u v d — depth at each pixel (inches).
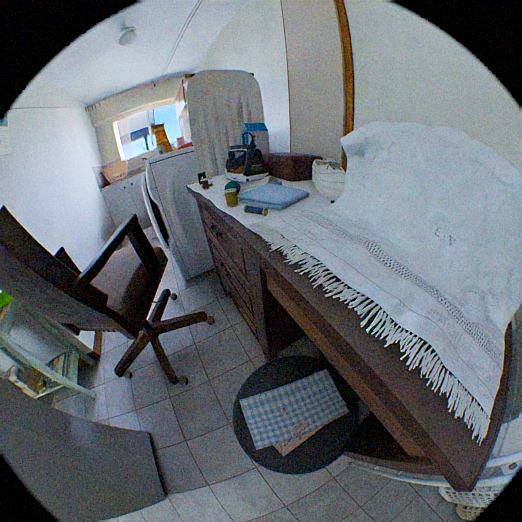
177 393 29.64
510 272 3.34
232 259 22.52
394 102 10.46
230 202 16.31
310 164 23.19
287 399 14.38
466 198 4.92
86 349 30.05
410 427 3.86
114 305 17.92
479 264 5.51
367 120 15.94
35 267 5.49
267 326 20.98
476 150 3.15
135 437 17.45
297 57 13.41
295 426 12.48
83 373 29.04
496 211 3.15
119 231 14.99
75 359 24.68
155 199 33.43
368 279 8.45
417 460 4.16
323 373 16.01
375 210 11.14
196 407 27.87
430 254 8.68
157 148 29.87
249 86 23.17
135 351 31.36
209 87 20.14
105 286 20.24
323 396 14.28
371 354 5.84
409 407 4.04
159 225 39.64
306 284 8.71
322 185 18.33
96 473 5.71
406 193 8.77
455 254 6.87
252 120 29.98
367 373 5.73
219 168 34.57
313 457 10.31
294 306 12.63
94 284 20.83
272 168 26.36
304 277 9.07
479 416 2.15
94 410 22.75
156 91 46.35
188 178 34.70
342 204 14.51
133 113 50.71
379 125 8.01
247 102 26.11
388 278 8.37
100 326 18.78
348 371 9.27
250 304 23.36
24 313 13.39
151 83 39.86
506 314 3.78
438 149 5.33
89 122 33.62
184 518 9.93
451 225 6.67
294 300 9.16
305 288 8.52
